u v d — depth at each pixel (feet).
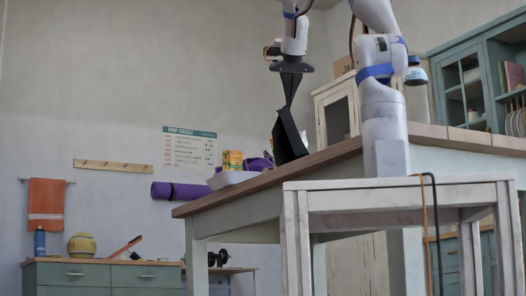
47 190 14.580
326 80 19.239
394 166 4.600
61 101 15.430
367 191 4.223
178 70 17.064
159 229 15.969
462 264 5.012
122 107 16.142
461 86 13.837
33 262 13.266
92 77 15.919
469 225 5.054
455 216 5.052
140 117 16.315
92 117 15.725
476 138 5.677
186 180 16.562
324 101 16.506
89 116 15.694
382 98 4.702
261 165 7.430
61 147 15.218
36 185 14.520
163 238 15.970
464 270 4.963
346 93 15.802
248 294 16.722
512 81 13.099
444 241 13.119
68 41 15.796
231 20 18.129
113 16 16.494
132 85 16.380
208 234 8.071
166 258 14.627
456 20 15.329
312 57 19.172
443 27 15.682
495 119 12.982
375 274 14.459
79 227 15.047
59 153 15.167
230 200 7.650
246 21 18.354
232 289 16.409
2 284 13.930
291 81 7.065
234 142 17.413
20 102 14.943
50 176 14.958
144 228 15.795
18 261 14.211
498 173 4.240
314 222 5.044
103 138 15.756
